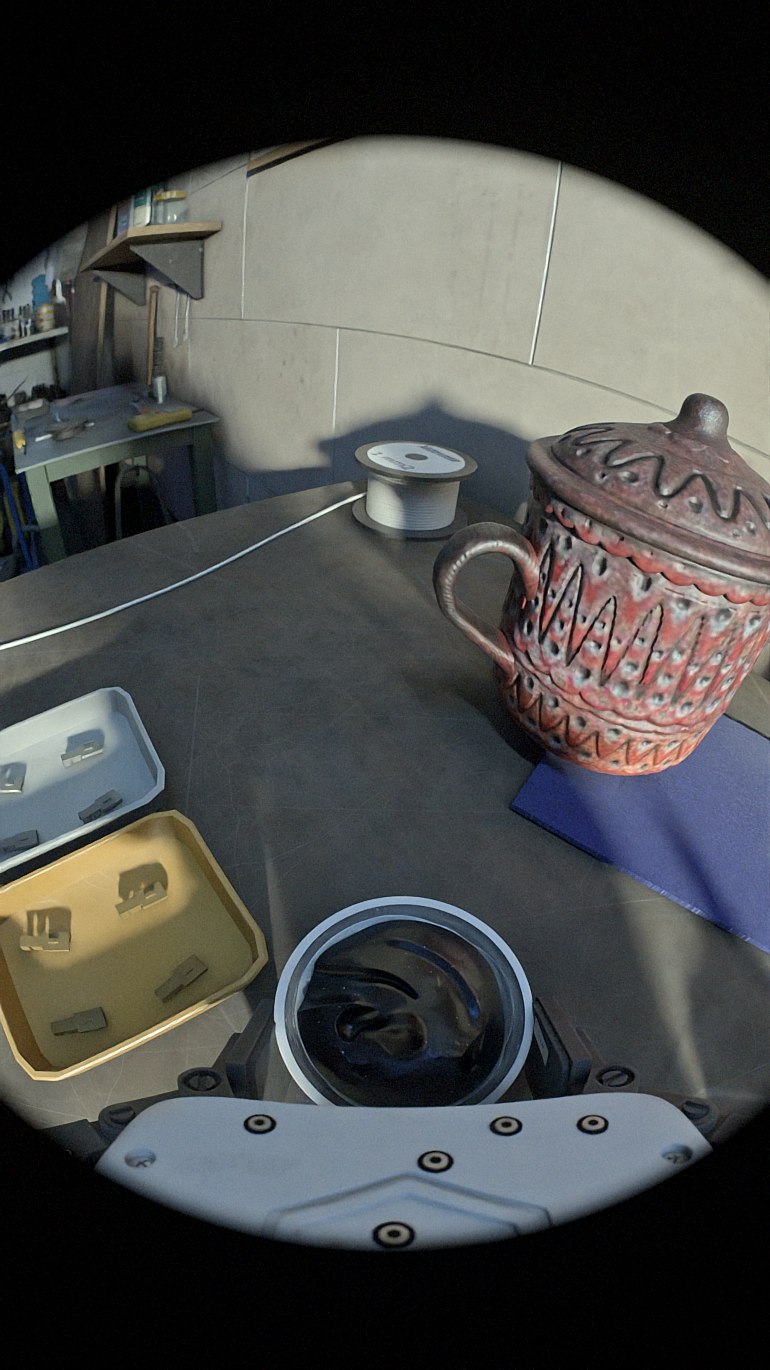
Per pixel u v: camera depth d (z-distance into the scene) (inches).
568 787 8.93
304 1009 5.16
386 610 12.83
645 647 6.64
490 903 7.45
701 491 5.51
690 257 8.82
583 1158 2.07
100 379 48.73
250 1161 2.16
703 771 9.38
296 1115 2.69
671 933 7.06
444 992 5.28
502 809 8.76
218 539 15.09
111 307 52.14
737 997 6.13
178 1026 5.65
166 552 14.38
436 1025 4.96
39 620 11.67
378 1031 4.79
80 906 6.57
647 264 9.89
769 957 6.58
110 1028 5.34
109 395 44.24
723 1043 5.59
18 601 12.25
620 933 7.09
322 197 17.33
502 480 18.06
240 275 25.58
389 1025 4.79
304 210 18.65
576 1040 4.17
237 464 36.39
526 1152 2.22
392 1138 2.46
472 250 13.86
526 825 8.54
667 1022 5.96
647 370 11.81
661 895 7.58
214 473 40.91
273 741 9.48
